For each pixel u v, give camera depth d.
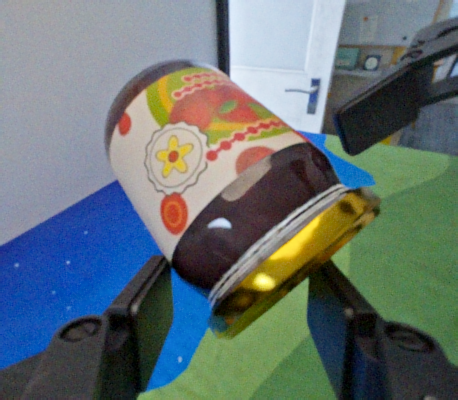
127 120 0.106
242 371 0.358
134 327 0.072
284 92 1.247
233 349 0.382
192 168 0.088
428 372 0.051
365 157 0.863
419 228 0.579
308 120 1.251
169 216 0.092
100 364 0.054
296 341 0.388
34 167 0.586
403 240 0.551
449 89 0.130
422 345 0.059
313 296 0.099
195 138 0.091
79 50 0.597
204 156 0.088
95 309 0.440
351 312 0.069
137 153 0.102
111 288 0.473
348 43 2.013
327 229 0.072
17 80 0.516
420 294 0.446
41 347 0.392
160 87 0.104
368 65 1.902
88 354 0.056
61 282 0.487
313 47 1.083
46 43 0.539
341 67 1.991
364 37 1.941
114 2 0.635
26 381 0.056
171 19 0.797
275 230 0.079
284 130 0.097
